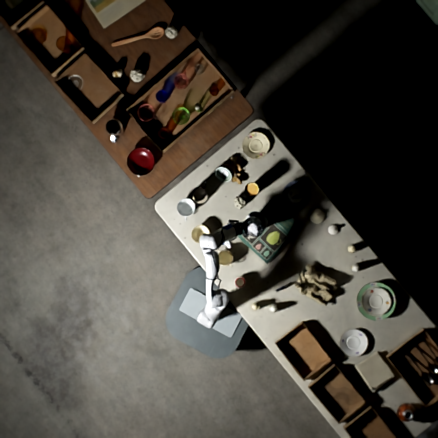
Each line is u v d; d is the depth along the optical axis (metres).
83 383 5.015
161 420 4.982
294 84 4.979
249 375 4.956
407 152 4.930
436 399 4.118
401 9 4.951
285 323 4.214
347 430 4.180
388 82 4.946
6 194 5.070
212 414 4.964
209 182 4.254
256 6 5.004
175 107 4.270
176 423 4.976
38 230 5.053
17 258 5.057
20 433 5.031
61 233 5.044
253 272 4.230
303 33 4.983
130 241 5.018
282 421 4.938
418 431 4.163
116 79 4.295
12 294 5.053
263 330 4.220
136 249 5.014
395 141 4.936
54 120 5.062
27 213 5.059
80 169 5.046
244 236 4.048
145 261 5.009
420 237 4.914
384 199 4.932
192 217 4.255
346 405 4.183
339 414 4.184
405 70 4.942
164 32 4.285
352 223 4.940
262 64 4.994
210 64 4.242
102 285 5.022
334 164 4.954
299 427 4.932
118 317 5.011
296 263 4.218
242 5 5.009
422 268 4.909
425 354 4.165
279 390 4.943
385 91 4.946
